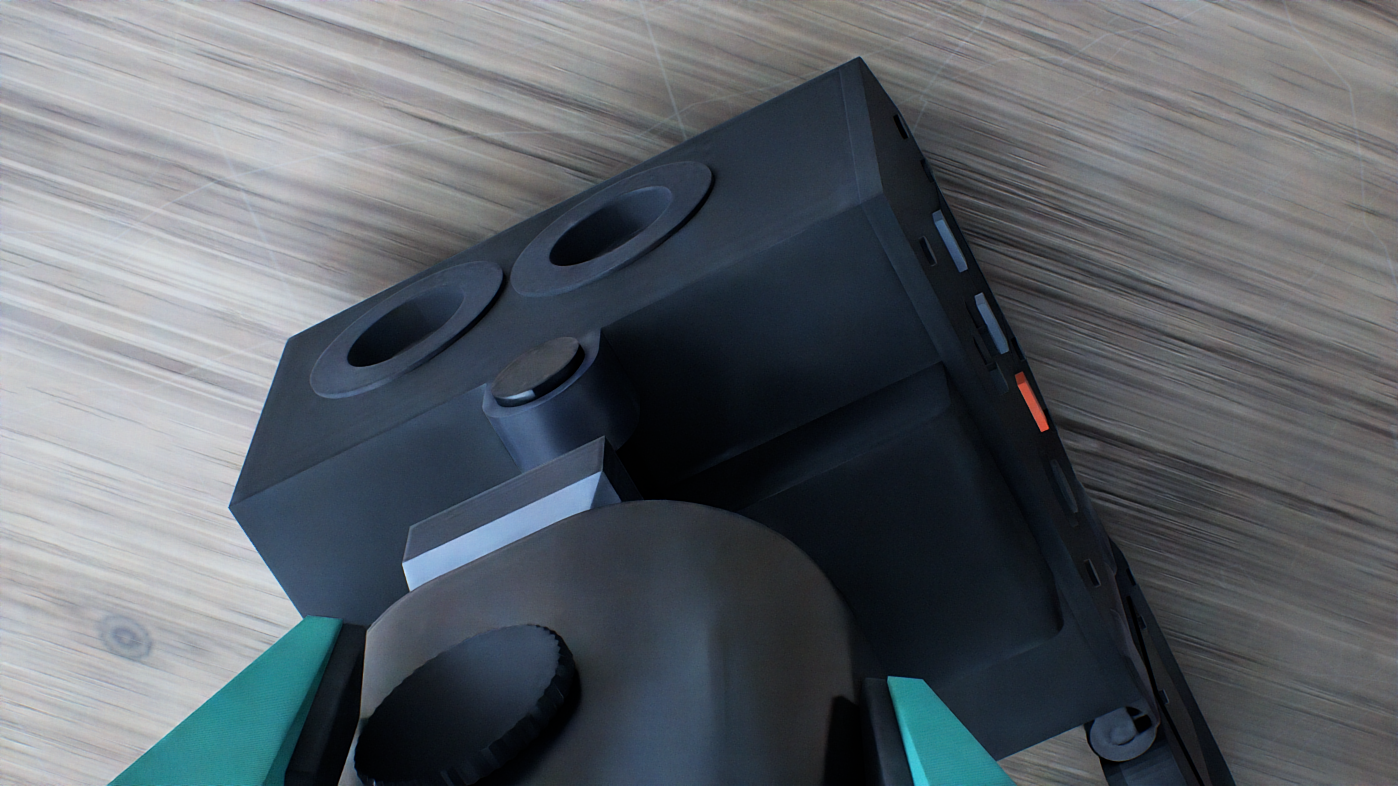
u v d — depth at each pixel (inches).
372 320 11.11
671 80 11.69
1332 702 13.22
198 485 12.66
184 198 11.96
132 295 12.19
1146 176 11.89
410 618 8.08
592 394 9.45
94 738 13.36
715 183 10.48
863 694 7.66
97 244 12.07
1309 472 12.60
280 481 10.05
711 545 7.88
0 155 11.86
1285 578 12.88
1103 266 12.10
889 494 9.52
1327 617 12.98
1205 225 12.00
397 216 12.00
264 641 13.07
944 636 9.80
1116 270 12.11
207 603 12.97
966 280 11.13
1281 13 11.52
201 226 12.03
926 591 9.71
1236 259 12.08
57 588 12.94
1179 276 12.12
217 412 12.48
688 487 9.95
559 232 10.86
